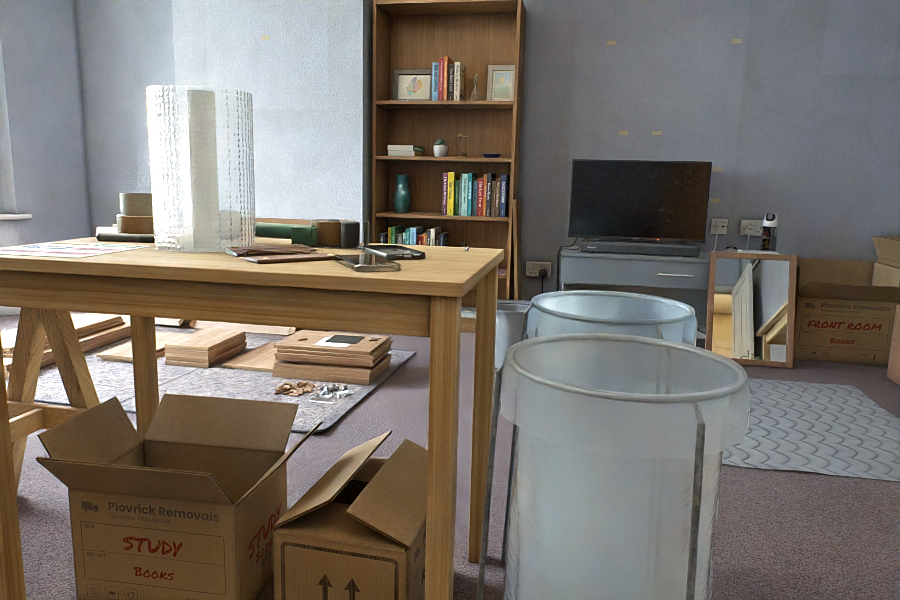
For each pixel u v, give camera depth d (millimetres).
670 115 3694
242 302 1070
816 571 1541
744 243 3729
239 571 1299
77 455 1375
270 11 3652
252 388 2724
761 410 2628
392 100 3912
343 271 1054
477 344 1450
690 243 3786
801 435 2374
